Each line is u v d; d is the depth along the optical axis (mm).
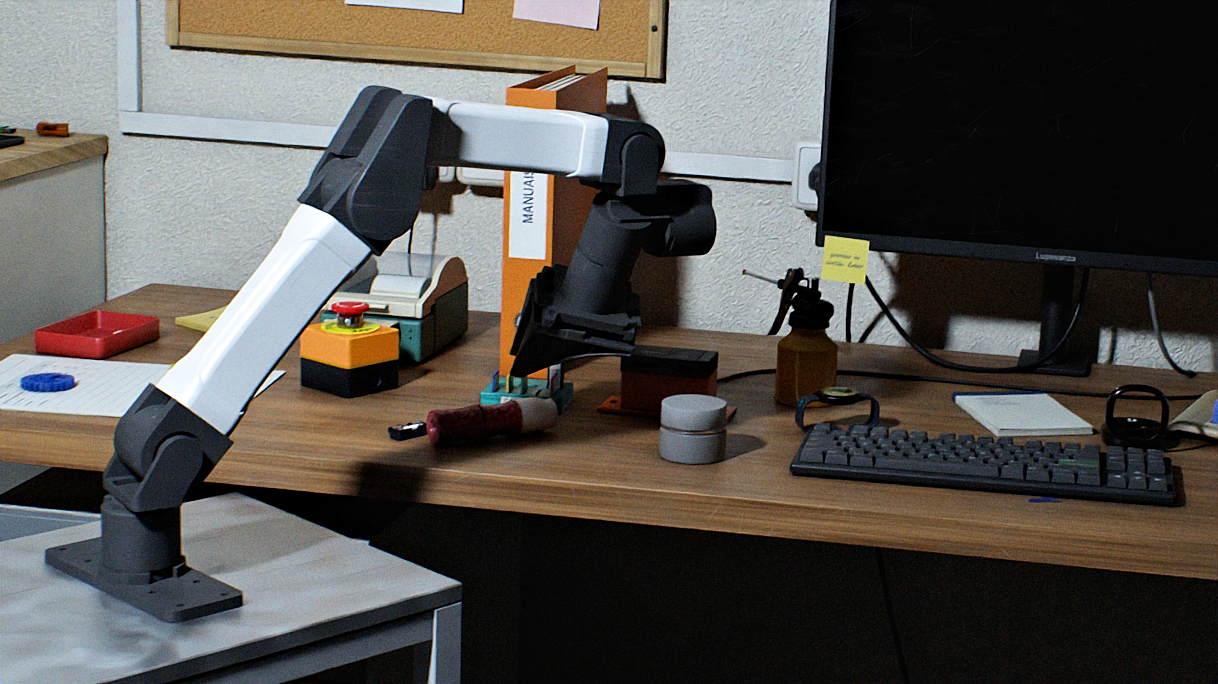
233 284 2748
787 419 2239
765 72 2594
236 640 1668
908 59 2382
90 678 1580
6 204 2511
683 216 2000
